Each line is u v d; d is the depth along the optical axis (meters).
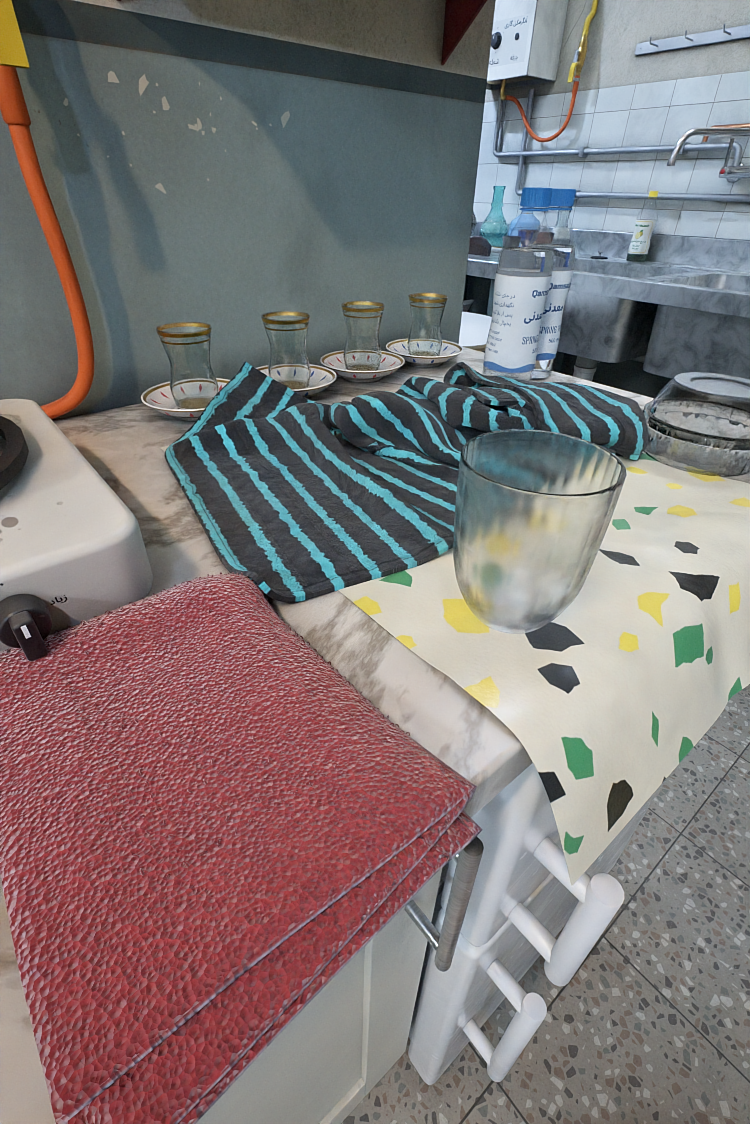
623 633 0.303
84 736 0.220
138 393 0.619
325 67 0.584
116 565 0.280
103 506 0.296
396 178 0.698
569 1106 0.772
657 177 1.965
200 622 0.277
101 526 0.279
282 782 0.205
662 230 2.013
